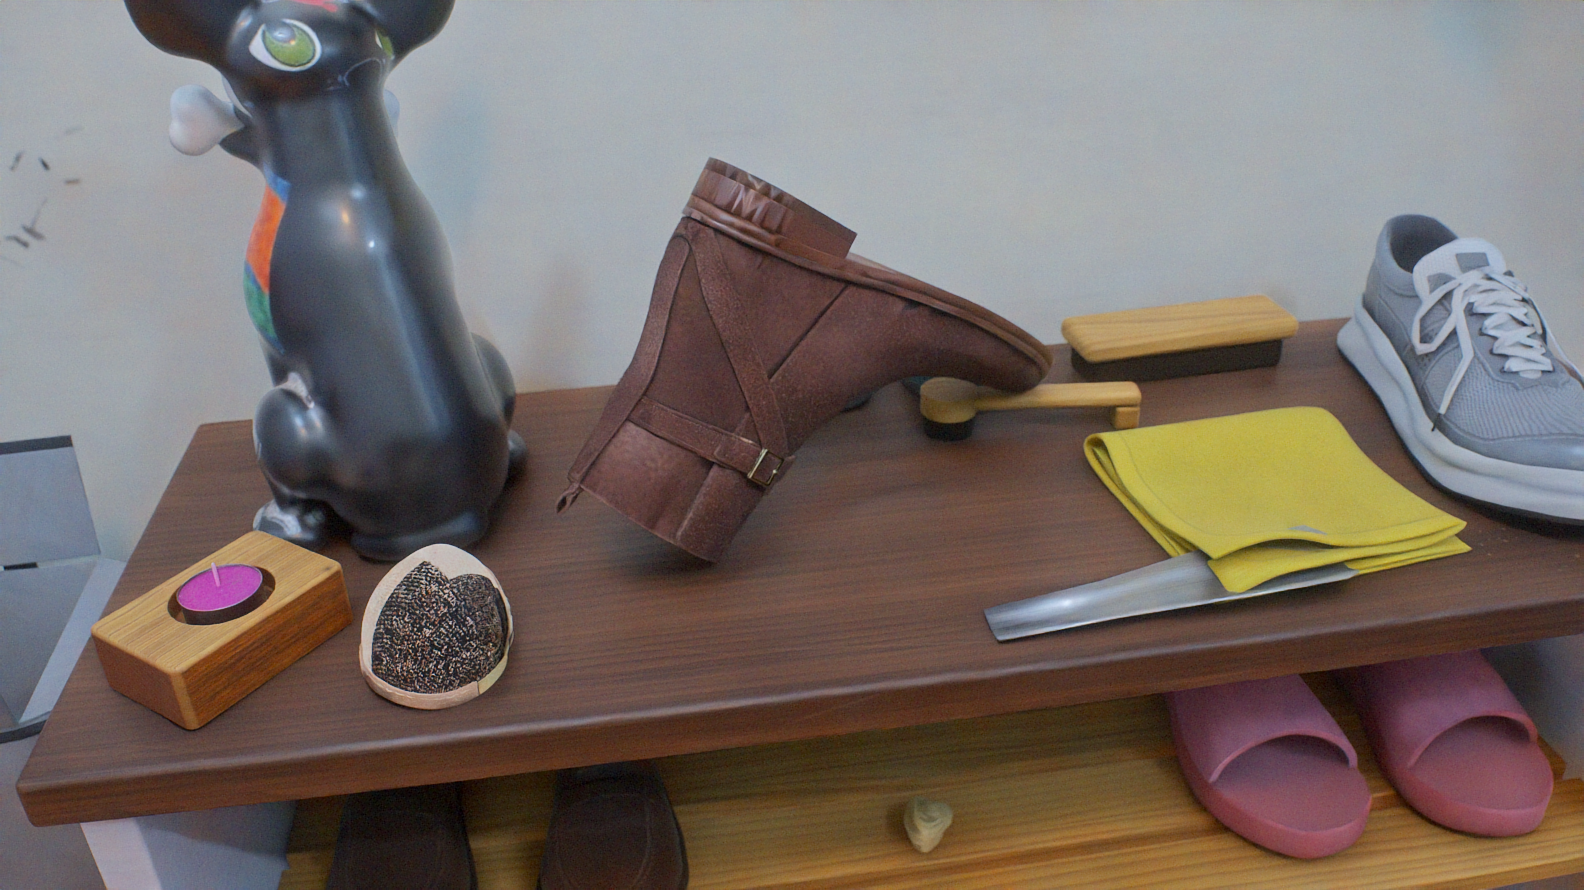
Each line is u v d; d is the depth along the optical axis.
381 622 0.585
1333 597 0.640
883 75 0.836
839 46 0.823
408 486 0.659
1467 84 0.898
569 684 0.600
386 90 0.723
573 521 0.724
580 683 0.601
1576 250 0.975
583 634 0.633
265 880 0.760
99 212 0.802
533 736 0.577
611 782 0.779
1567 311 1.000
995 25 0.831
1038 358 0.727
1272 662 0.622
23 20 0.743
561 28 0.793
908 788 0.853
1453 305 0.747
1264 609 0.633
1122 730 0.881
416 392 0.651
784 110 0.837
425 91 0.798
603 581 0.672
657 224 0.860
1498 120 0.915
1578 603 0.636
